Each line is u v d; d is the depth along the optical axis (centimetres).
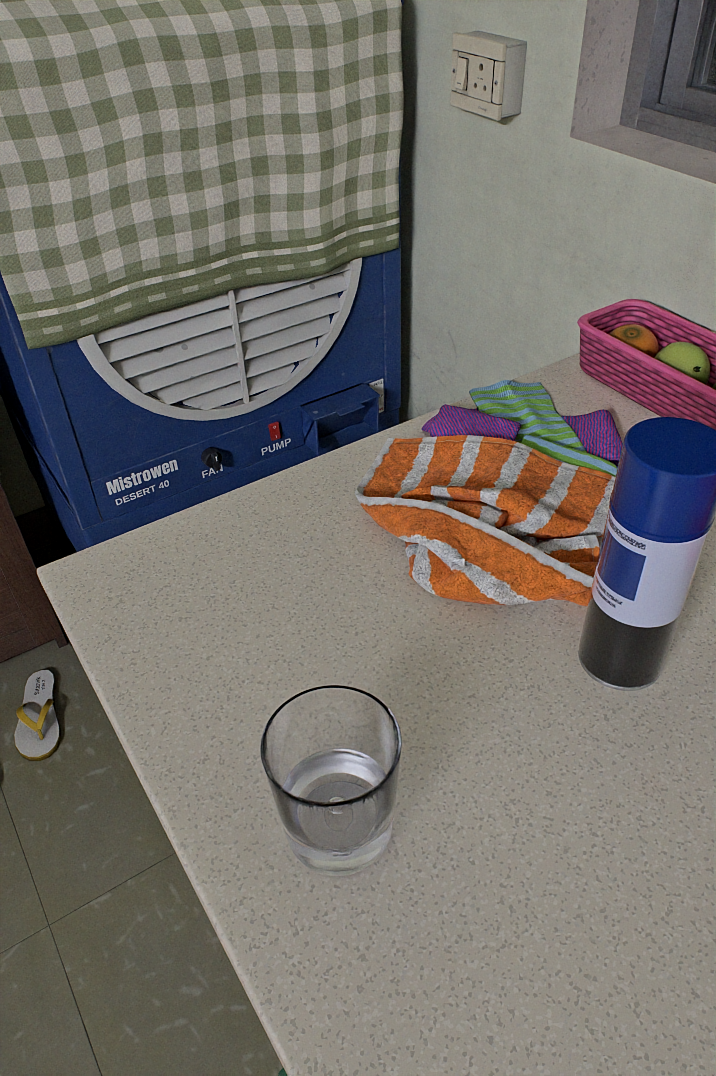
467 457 81.4
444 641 65.7
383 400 149.5
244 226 114.6
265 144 109.8
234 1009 114.2
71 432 118.1
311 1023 45.1
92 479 124.8
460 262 128.2
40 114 93.1
